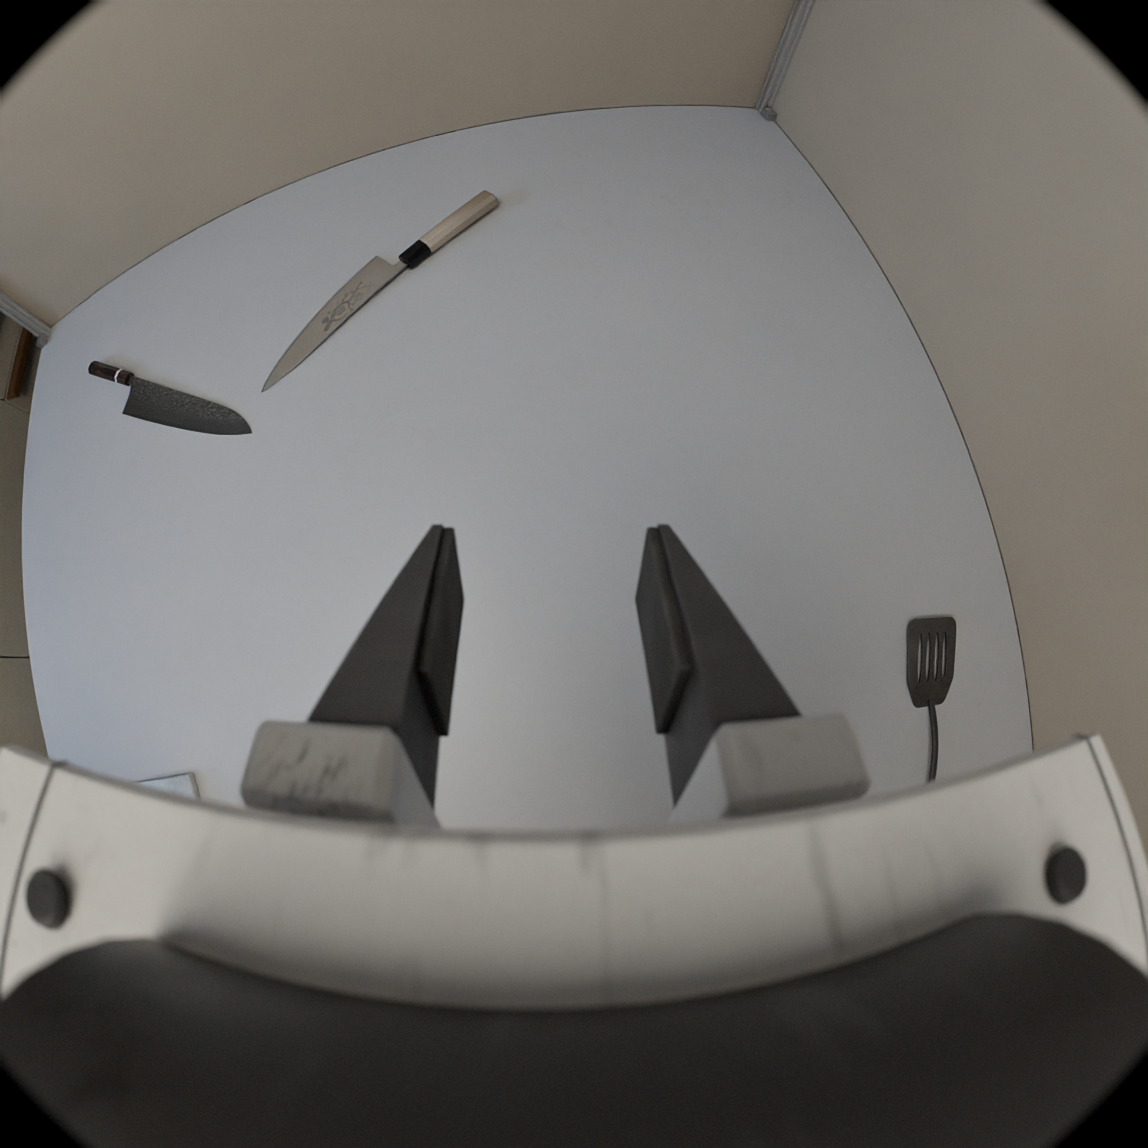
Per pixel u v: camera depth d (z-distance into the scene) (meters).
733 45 0.456
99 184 0.350
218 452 0.500
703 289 0.538
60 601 0.472
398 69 0.422
